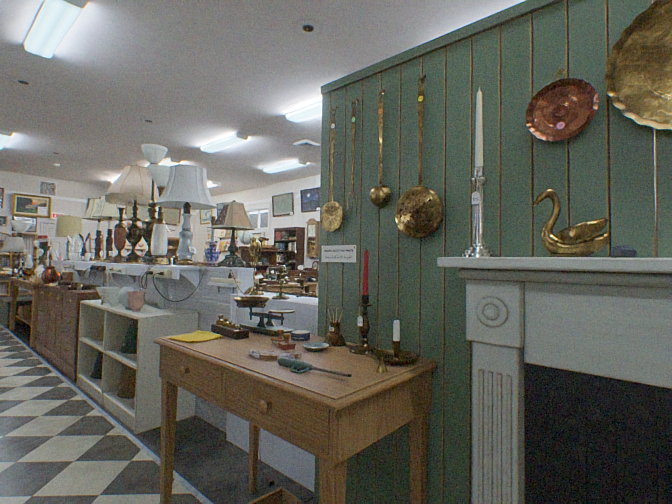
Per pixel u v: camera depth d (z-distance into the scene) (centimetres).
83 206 1081.0
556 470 97.6
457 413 118.1
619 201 92.9
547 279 91.2
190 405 263.6
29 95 501.5
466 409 116.3
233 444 225.5
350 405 91.8
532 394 102.1
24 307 566.8
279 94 484.9
